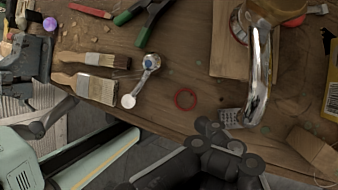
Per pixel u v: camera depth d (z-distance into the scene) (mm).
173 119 233
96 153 591
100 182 1618
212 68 171
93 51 251
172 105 230
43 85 1116
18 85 247
